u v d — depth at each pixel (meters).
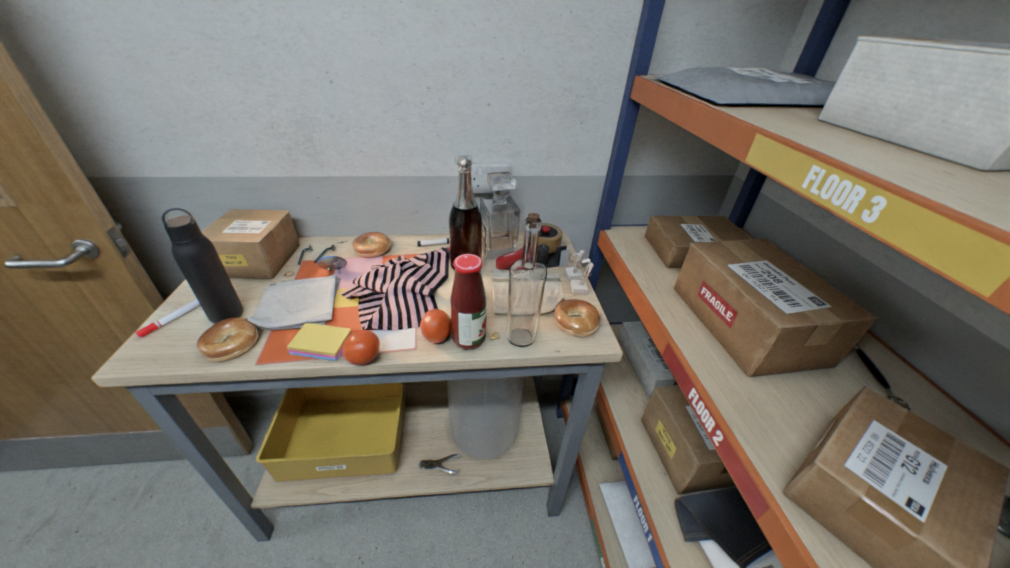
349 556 1.230
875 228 0.371
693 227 0.993
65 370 1.137
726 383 0.668
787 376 0.685
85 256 0.916
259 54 0.887
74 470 1.419
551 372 0.871
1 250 0.897
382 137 1.021
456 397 1.487
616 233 1.093
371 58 0.912
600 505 1.253
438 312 0.804
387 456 1.168
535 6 0.880
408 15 0.869
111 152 0.983
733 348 0.707
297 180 1.070
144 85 0.903
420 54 0.916
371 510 1.341
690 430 0.879
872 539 0.439
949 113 0.417
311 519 1.313
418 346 0.818
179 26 0.843
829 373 0.694
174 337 0.817
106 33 0.839
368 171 1.072
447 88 0.965
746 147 0.536
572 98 1.006
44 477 1.396
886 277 0.764
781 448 0.572
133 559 1.205
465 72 0.947
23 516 1.292
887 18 0.753
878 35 0.769
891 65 0.467
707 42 0.956
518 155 1.084
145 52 0.866
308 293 0.936
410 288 0.920
